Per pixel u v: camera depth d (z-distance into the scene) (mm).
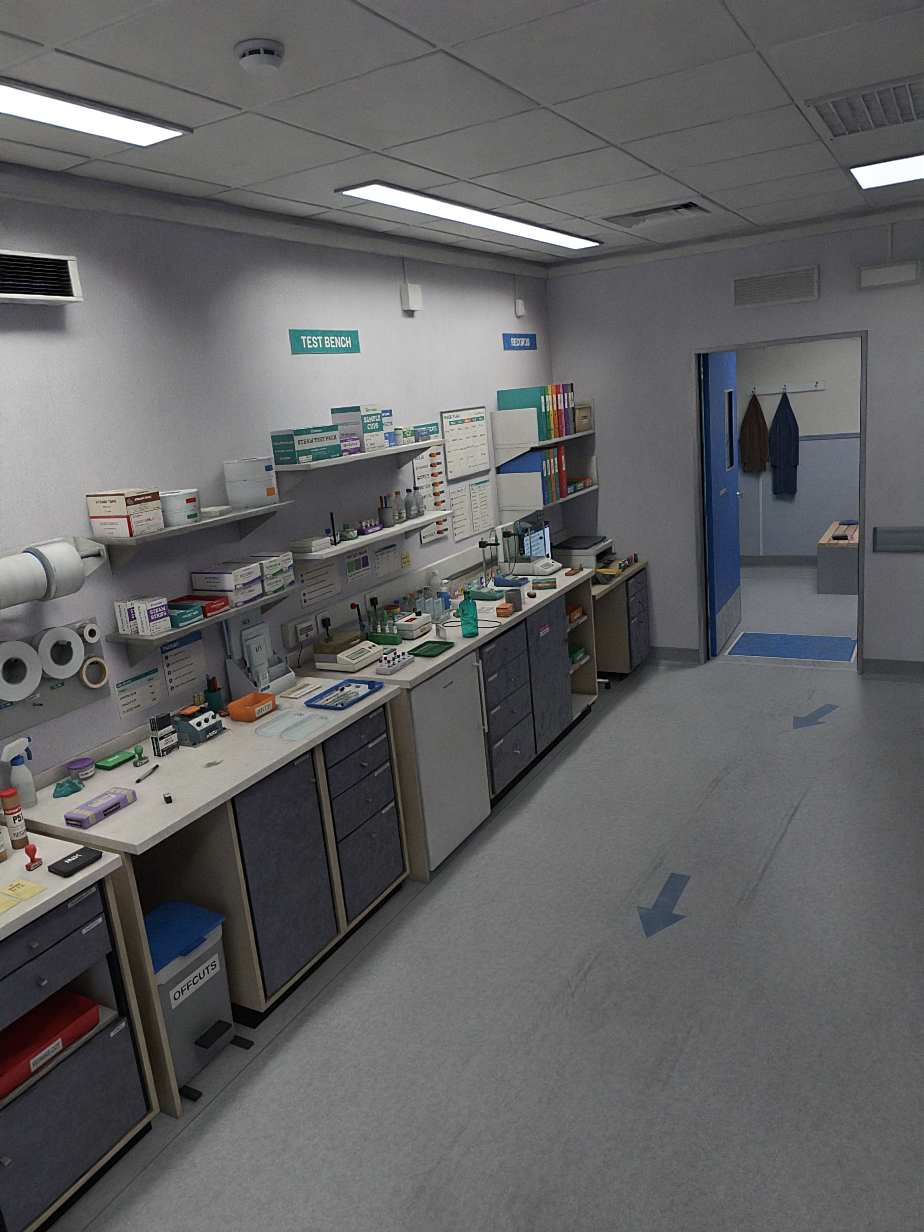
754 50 2292
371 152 2882
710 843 3806
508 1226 2159
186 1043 2695
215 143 2610
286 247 3691
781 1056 2603
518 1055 2707
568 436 5623
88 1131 2309
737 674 5852
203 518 3129
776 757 4570
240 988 2915
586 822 4091
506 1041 2770
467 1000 2974
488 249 5089
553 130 2817
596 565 5870
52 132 2375
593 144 3032
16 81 1998
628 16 1981
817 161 3635
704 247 5401
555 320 6001
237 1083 2705
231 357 3438
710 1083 2530
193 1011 2713
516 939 3276
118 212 2925
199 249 3276
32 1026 2397
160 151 2635
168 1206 2305
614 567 5948
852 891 3368
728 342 5506
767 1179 2216
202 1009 2746
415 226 4200
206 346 3323
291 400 3753
